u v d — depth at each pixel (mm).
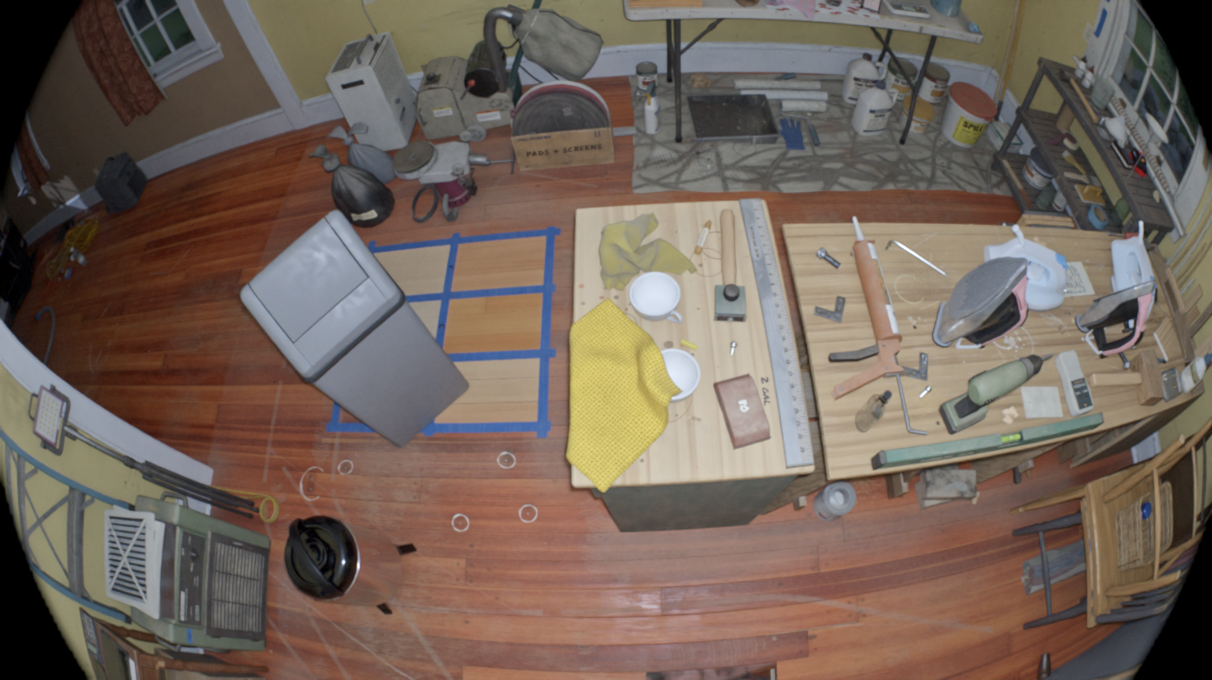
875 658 1379
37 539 741
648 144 2424
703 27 2437
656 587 1573
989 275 863
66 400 1025
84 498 1069
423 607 1583
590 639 1511
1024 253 931
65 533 937
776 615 1493
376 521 1729
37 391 914
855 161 2296
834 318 1054
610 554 1634
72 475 1053
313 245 1238
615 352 1058
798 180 2261
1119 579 916
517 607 1572
